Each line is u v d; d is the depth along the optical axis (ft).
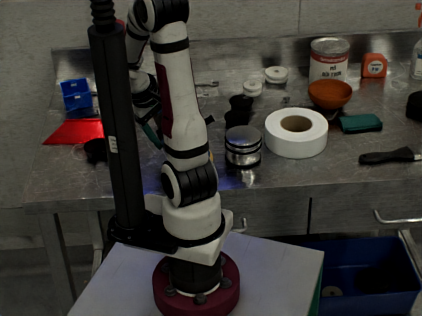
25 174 7.239
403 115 5.491
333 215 4.990
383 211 4.998
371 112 5.547
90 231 7.247
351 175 4.814
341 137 5.241
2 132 6.885
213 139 5.274
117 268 4.253
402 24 6.414
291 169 4.899
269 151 5.107
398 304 6.350
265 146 5.167
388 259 7.013
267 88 5.952
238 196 4.763
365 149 5.089
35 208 4.711
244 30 6.346
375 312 6.417
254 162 4.930
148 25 3.038
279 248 4.363
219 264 3.833
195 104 3.233
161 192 4.714
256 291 4.048
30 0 6.014
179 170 3.356
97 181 4.849
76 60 6.104
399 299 6.294
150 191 4.728
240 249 4.367
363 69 6.011
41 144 5.291
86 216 7.638
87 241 7.912
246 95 5.849
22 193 7.399
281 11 6.250
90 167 5.001
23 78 6.513
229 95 5.866
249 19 6.279
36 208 4.712
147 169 4.956
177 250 3.593
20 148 7.023
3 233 7.718
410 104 5.501
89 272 8.073
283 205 4.896
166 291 3.860
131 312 3.938
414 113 5.488
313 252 4.321
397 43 6.208
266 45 6.134
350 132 5.298
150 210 3.817
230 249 4.370
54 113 5.696
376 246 6.908
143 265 4.269
